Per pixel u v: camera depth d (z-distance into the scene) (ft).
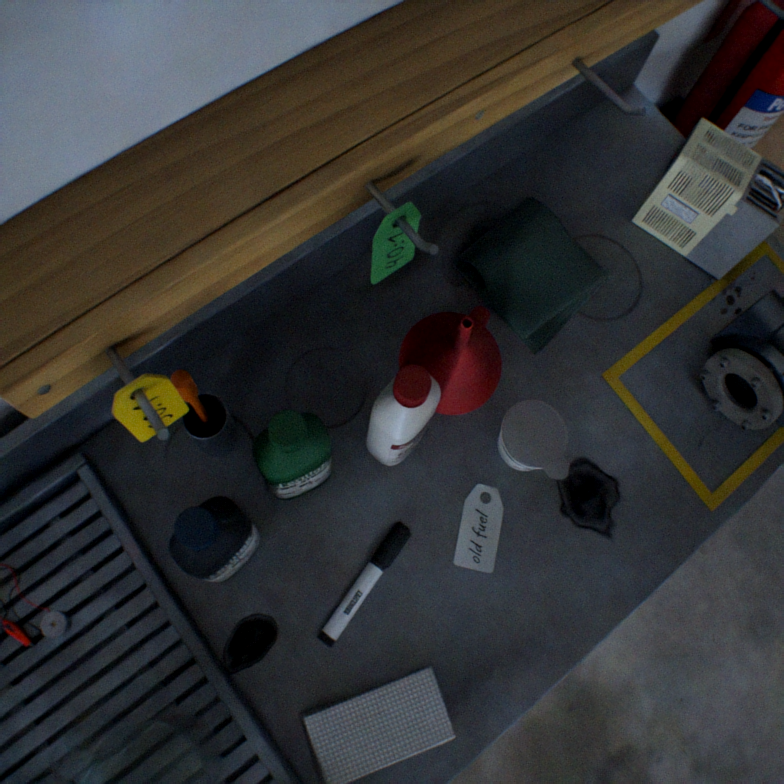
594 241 2.687
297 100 1.586
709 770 4.925
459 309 2.540
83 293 1.395
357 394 2.405
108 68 1.295
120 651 2.048
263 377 2.388
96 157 1.466
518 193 2.715
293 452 1.822
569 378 2.505
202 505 1.839
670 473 2.440
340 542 2.253
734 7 3.335
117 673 2.029
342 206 1.635
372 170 1.587
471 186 2.702
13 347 1.346
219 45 1.440
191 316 2.131
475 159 2.512
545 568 2.296
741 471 2.466
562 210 2.713
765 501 5.589
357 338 2.466
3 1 1.040
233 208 1.486
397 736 2.042
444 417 2.413
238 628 2.141
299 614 2.174
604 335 2.571
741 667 5.171
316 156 1.546
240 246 1.473
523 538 2.318
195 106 1.545
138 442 2.278
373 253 1.669
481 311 2.534
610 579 2.307
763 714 5.082
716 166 2.336
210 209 1.480
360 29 1.668
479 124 1.757
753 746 5.005
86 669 2.022
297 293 2.442
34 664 2.044
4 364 1.337
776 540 5.500
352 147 1.566
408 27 1.685
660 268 2.684
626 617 2.277
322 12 1.563
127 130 1.464
